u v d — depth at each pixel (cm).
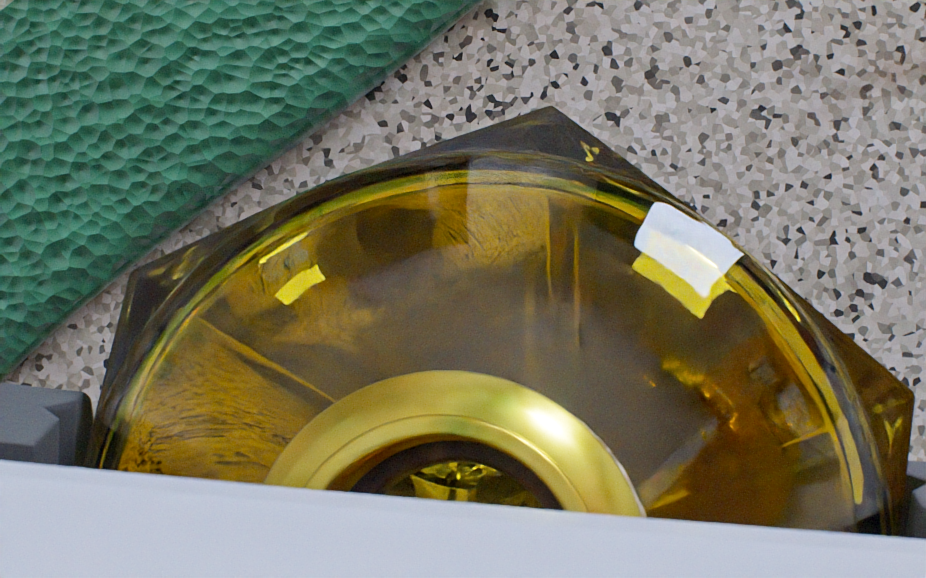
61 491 7.1
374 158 23.0
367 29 22.8
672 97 22.7
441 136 22.9
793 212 22.4
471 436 9.9
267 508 7.1
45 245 23.0
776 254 22.3
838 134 22.4
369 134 23.0
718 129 22.6
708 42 22.7
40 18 23.3
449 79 23.0
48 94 23.2
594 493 9.9
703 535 7.3
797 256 22.3
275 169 23.1
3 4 23.5
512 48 22.9
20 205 23.0
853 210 22.3
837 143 22.4
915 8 22.4
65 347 23.2
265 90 22.8
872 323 22.1
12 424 11.5
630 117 22.7
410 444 10.6
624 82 22.7
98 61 23.1
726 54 22.6
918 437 22.0
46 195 23.0
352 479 10.6
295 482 10.1
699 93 22.6
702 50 22.7
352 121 23.1
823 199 22.3
